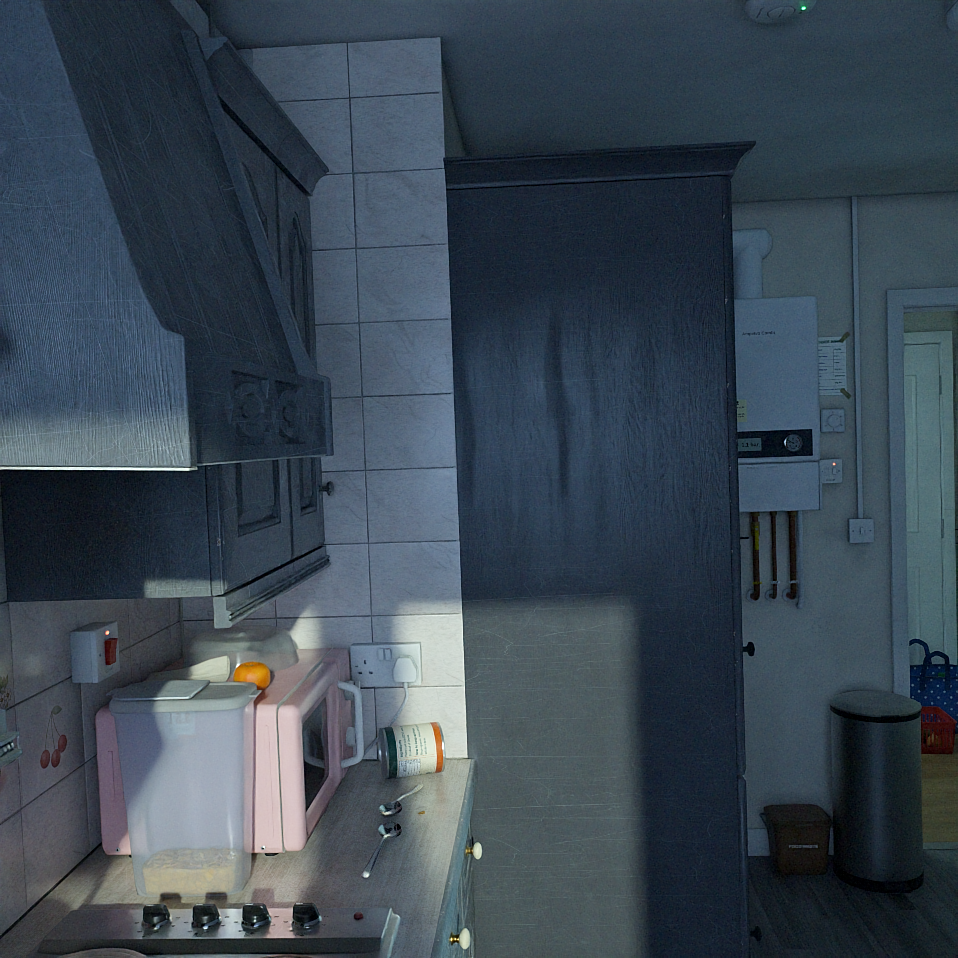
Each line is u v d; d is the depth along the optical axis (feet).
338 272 6.687
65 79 2.609
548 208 6.590
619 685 6.714
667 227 6.550
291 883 4.955
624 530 6.662
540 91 7.679
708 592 6.649
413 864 5.126
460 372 6.676
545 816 6.787
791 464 10.868
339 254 6.681
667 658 6.686
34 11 2.605
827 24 6.604
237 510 4.886
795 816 11.494
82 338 2.636
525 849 6.806
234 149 4.417
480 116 8.219
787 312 10.793
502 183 6.587
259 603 5.082
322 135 6.649
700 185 6.524
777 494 10.892
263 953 4.250
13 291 2.641
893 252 11.611
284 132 5.677
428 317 6.665
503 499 6.700
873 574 11.802
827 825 11.308
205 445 2.823
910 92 8.017
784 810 11.688
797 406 10.834
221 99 4.761
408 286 6.664
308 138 6.655
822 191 11.266
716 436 6.596
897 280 11.624
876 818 10.912
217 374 2.951
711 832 6.725
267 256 4.419
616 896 6.784
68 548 4.621
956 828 12.590
